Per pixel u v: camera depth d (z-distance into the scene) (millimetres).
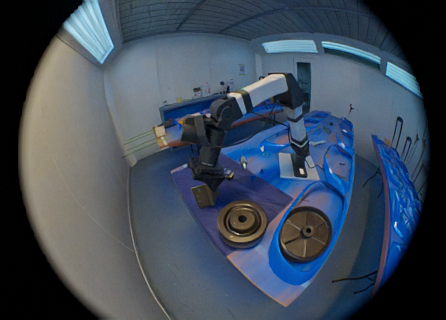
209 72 2461
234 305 386
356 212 749
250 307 348
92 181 604
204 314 293
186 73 2188
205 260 788
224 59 2495
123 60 1269
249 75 3109
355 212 758
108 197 805
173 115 2205
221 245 314
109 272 202
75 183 345
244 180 557
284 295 131
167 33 1396
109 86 1315
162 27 1113
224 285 573
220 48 2293
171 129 1288
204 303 405
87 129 669
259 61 2979
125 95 1644
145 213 1206
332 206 343
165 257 777
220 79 2693
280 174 548
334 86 1667
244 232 295
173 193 1498
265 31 1706
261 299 404
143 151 2304
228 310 340
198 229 1068
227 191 511
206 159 342
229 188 525
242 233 295
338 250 522
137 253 718
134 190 1537
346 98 1527
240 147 814
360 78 949
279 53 2365
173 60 1895
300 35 1392
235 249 300
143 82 1763
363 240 388
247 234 293
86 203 405
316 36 1114
